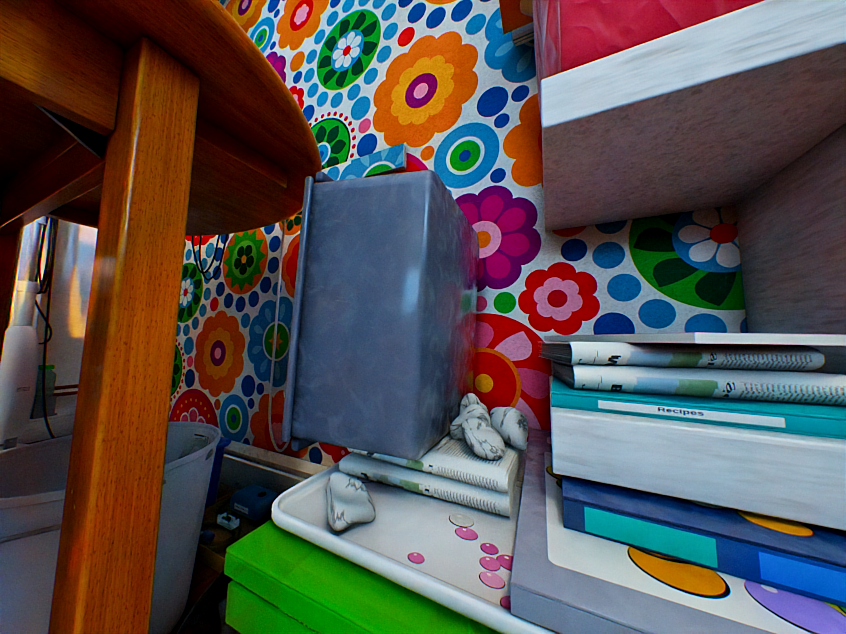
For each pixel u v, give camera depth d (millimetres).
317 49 830
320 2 843
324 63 811
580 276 480
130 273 261
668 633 131
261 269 851
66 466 458
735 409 204
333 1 818
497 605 171
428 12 668
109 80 280
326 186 332
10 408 914
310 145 438
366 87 732
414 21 683
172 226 292
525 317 513
